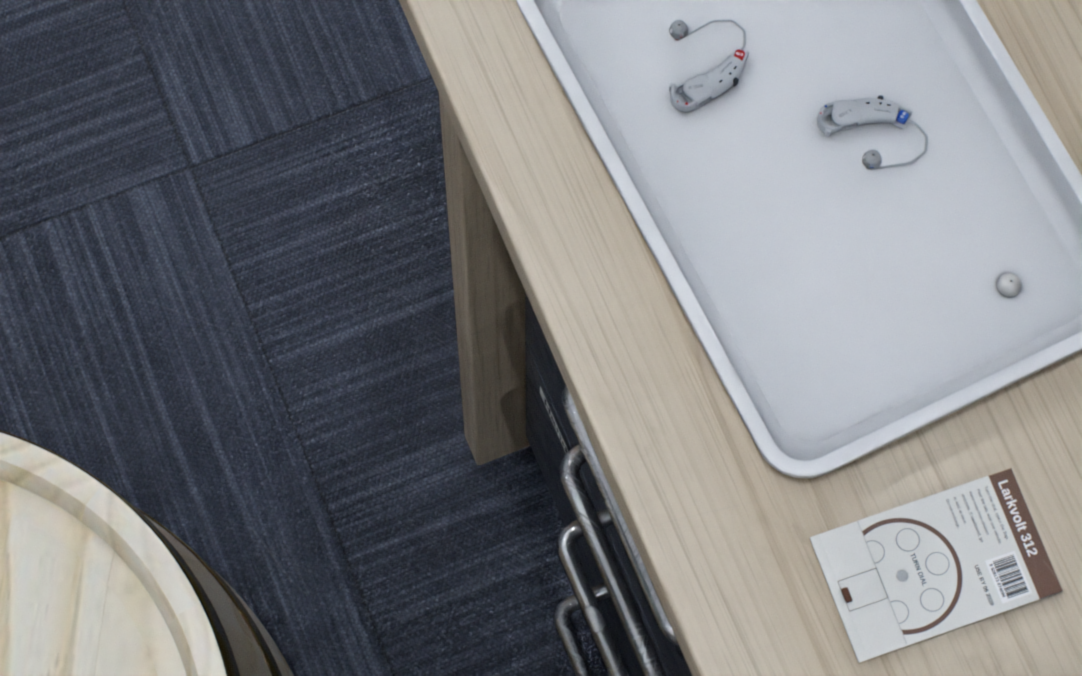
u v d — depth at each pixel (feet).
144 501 6.031
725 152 3.665
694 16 3.728
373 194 6.264
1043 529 3.509
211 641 4.238
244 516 6.021
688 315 3.532
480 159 3.671
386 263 6.210
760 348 3.577
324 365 6.133
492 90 3.702
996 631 3.467
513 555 5.995
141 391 6.112
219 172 6.280
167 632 4.317
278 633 5.938
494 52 3.720
